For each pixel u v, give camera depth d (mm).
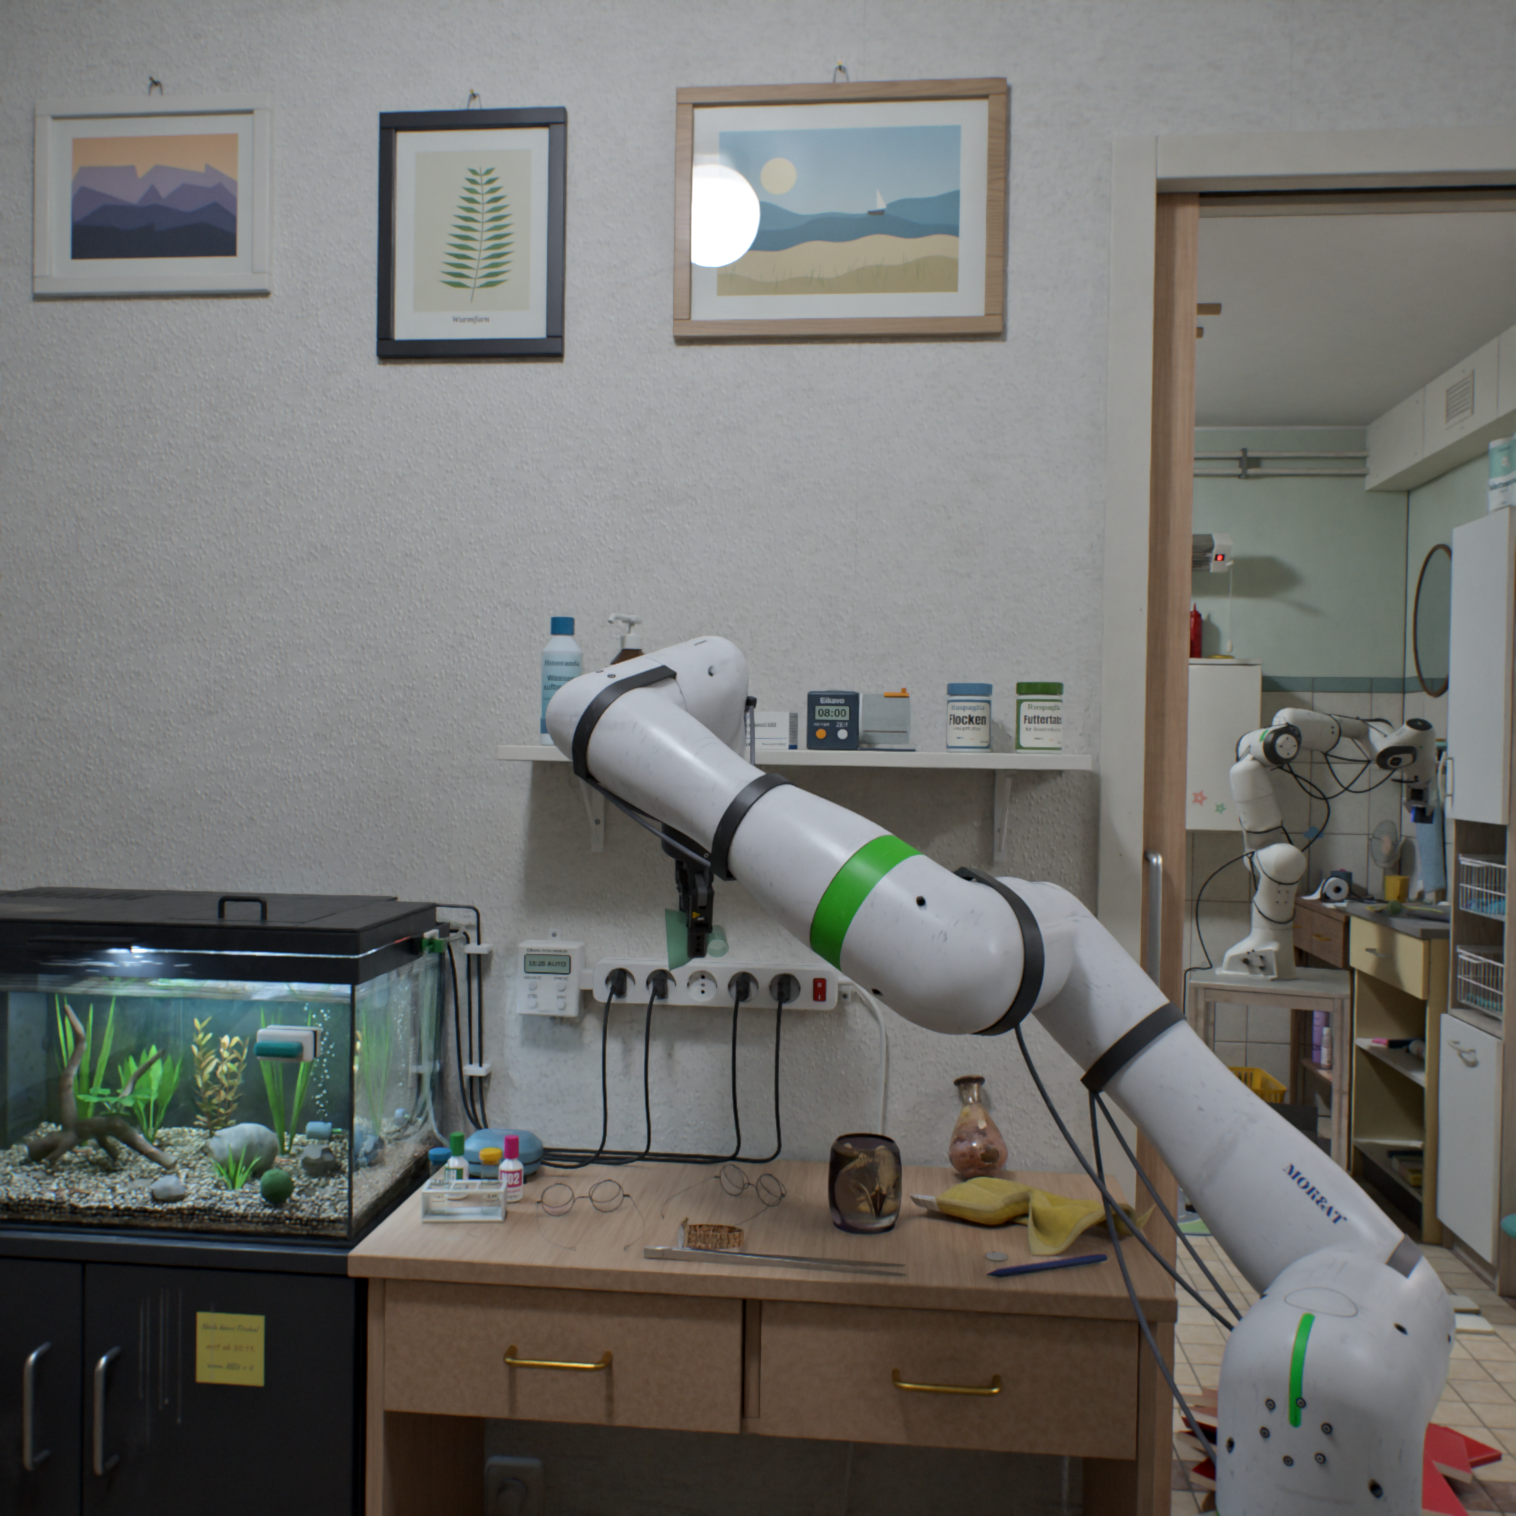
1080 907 1278
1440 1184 3632
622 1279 1400
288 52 1841
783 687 1786
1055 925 1193
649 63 1793
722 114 1778
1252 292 3504
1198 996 3862
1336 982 3889
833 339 1774
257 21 1845
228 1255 1491
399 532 1835
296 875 1855
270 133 1833
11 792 1894
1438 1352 1016
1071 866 1753
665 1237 1490
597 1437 1824
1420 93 1698
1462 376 4049
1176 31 1726
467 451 1824
